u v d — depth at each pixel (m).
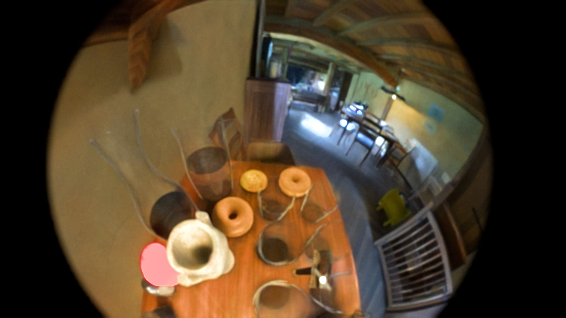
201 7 0.136
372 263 0.772
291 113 3.728
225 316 0.107
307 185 0.333
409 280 0.342
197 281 0.087
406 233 0.685
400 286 0.350
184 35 0.167
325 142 2.532
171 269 0.086
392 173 1.971
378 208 1.256
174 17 0.091
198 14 0.152
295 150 2.121
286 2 0.856
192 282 0.078
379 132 1.544
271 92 1.316
